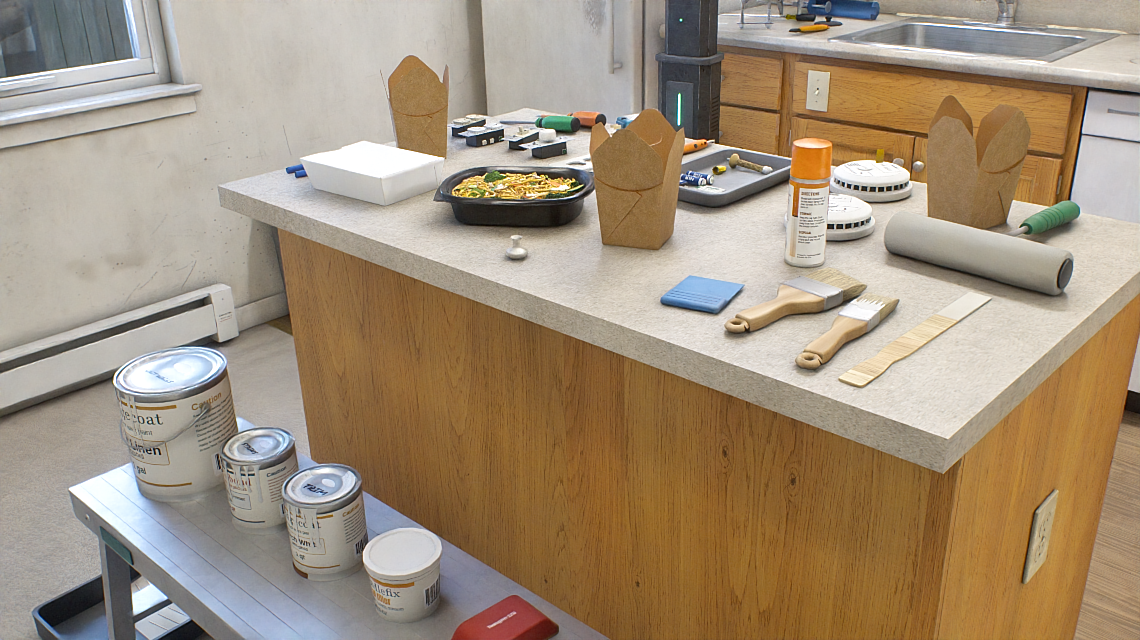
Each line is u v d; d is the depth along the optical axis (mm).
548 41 3553
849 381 1060
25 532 2430
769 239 1465
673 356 1165
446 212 1610
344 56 3483
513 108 3774
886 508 1141
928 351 1126
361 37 3513
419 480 1797
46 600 2201
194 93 3131
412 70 1798
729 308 1245
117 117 2967
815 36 3074
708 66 2767
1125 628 2050
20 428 2884
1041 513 1332
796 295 1230
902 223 1365
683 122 2843
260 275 3464
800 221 1340
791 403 1071
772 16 3387
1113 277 1308
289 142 3414
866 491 1153
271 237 3457
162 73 3116
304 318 1896
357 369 1823
